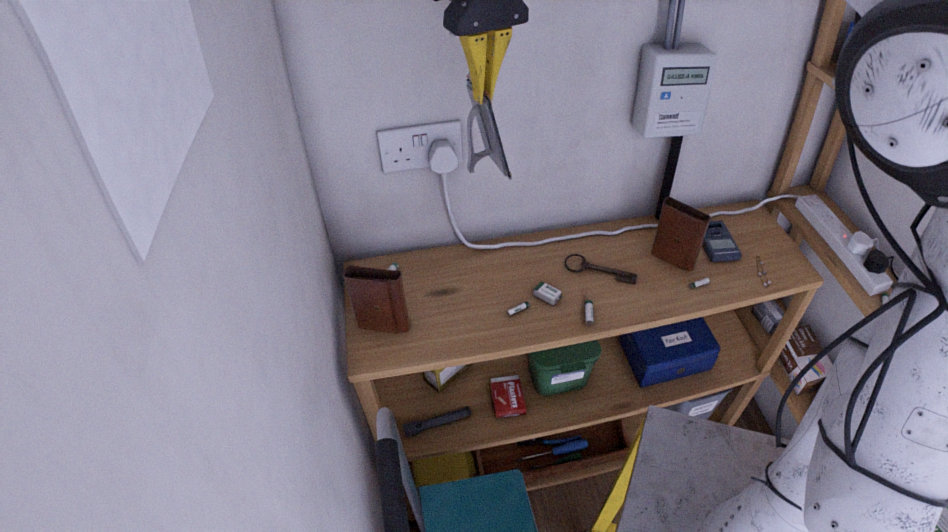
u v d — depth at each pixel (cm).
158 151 29.0
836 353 118.0
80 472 16.7
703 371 121.0
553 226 112.8
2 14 15.2
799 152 104.0
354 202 99.0
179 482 25.2
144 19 27.0
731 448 72.7
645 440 75.3
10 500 13.0
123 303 23.3
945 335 26.0
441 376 117.6
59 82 18.2
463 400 119.3
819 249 99.6
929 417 28.3
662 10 82.9
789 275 98.3
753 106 100.1
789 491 45.6
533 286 99.2
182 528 23.9
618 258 103.9
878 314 30.1
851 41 21.5
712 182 112.7
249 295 45.9
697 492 68.2
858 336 43.1
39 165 17.1
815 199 107.4
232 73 47.9
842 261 96.2
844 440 30.8
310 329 71.2
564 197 107.9
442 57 82.9
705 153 106.6
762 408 155.1
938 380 27.2
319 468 60.0
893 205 93.4
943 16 17.4
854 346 42.4
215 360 35.0
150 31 28.0
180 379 28.6
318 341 75.5
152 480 22.3
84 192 20.6
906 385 29.3
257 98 57.6
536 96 91.0
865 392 32.9
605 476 145.1
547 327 92.0
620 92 93.2
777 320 127.9
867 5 25.1
